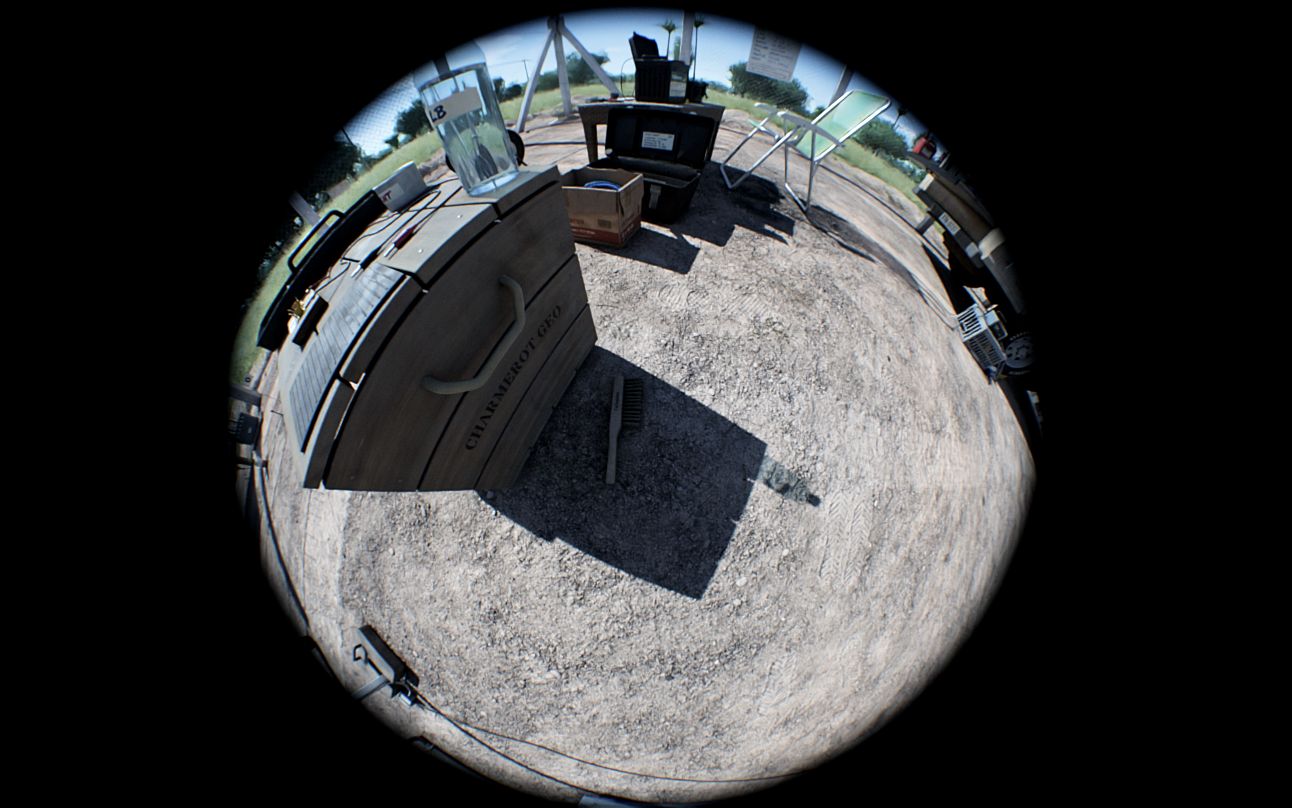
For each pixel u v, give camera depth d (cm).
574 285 37.4
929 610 31.1
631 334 63.4
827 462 52.8
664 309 66.2
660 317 65.2
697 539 48.3
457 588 42.2
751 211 88.6
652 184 64.2
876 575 41.1
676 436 55.3
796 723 24.6
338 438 11.0
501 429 36.5
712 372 60.2
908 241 112.0
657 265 72.2
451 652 34.9
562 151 123.3
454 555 45.2
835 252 82.9
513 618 40.9
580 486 51.8
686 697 33.7
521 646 38.4
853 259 83.0
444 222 15.3
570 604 43.2
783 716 27.1
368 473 14.4
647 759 23.3
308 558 34.3
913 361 64.5
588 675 36.5
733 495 51.2
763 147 152.1
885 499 48.6
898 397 59.0
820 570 44.0
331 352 10.4
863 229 99.6
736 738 25.4
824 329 66.2
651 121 57.1
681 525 49.3
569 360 49.9
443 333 18.9
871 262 84.8
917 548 41.7
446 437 24.8
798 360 62.0
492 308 23.7
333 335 11.0
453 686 29.9
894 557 42.1
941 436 53.9
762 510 49.9
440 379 20.9
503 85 1417.0
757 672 35.3
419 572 42.3
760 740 23.6
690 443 54.8
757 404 57.7
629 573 46.0
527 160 120.1
